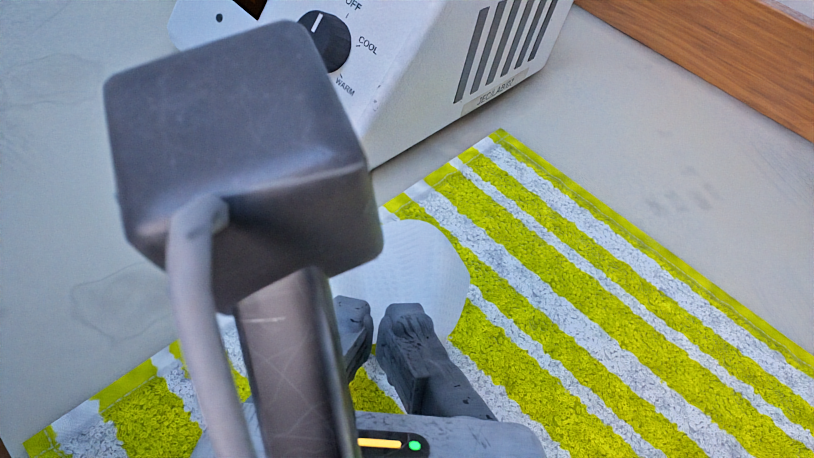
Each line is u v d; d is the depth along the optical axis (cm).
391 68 23.1
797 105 37.6
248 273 5.2
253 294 5.7
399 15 22.7
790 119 38.4
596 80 38.8
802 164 36.4
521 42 30.6
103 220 24.1
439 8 22.1
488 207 28.2
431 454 9.4
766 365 24.7
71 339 20.4
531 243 27.1
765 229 31.5
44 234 23.1
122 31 33.0
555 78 38.0
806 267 30.0
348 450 6.2
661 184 32.5
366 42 23.6
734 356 24.7
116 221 24.1
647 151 34.4
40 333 20.4
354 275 22.9
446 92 27.7
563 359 23.2
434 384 14.7
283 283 5.7
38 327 20.5
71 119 27.6
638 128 35.8
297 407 6.0
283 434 6.1
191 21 29.3
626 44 43.0
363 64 23.8
